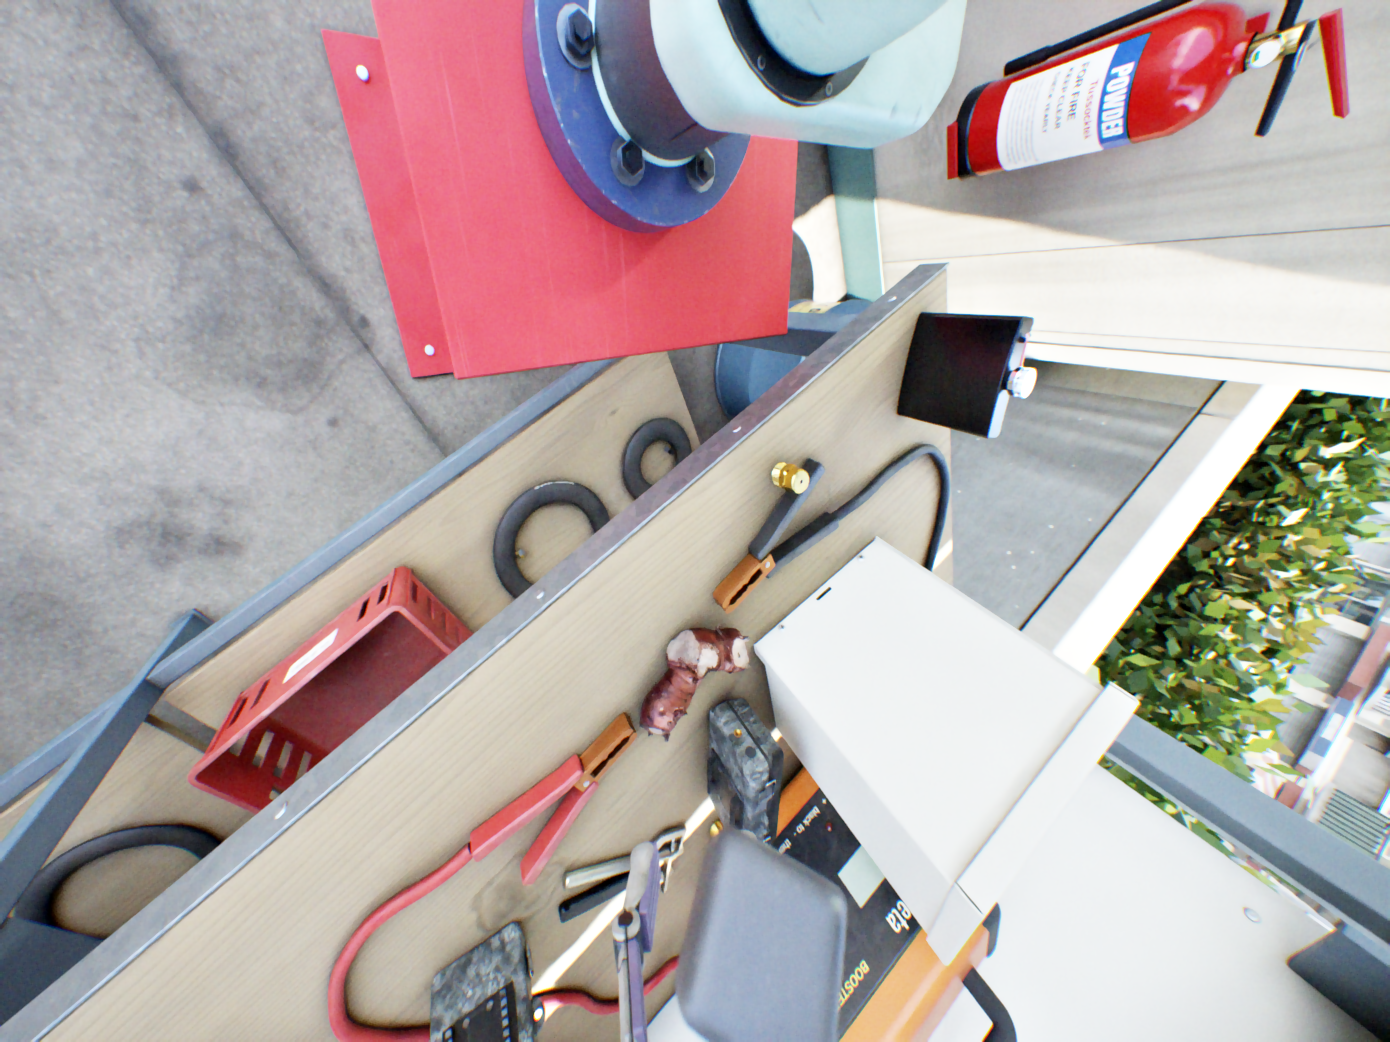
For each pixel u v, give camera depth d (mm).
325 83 784
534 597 344
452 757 333
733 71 173
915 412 454
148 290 757
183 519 871
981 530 985
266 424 889
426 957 382
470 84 271
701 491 373
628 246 349
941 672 401
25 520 769
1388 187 632
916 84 218
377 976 362
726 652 405
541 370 1123
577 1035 547
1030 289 1080
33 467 754
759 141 376
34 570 792
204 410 838
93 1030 267
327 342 896
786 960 65
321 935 324
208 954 287
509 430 942
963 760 350
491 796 363
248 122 754
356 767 297
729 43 168
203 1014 298
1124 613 938
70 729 751
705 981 64
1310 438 1424
